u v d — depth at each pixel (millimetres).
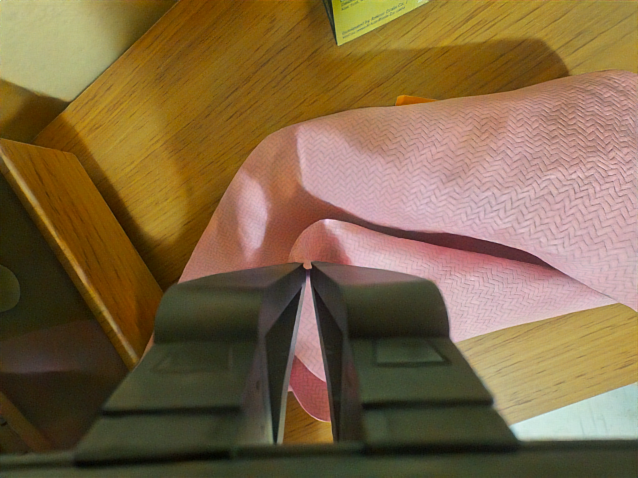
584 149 112
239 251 198
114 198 249
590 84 130
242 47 212
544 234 113
